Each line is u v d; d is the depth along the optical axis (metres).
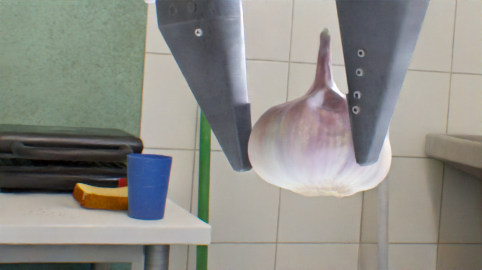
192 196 2.389
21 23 2.247
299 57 2.456
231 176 2.417
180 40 0.482
